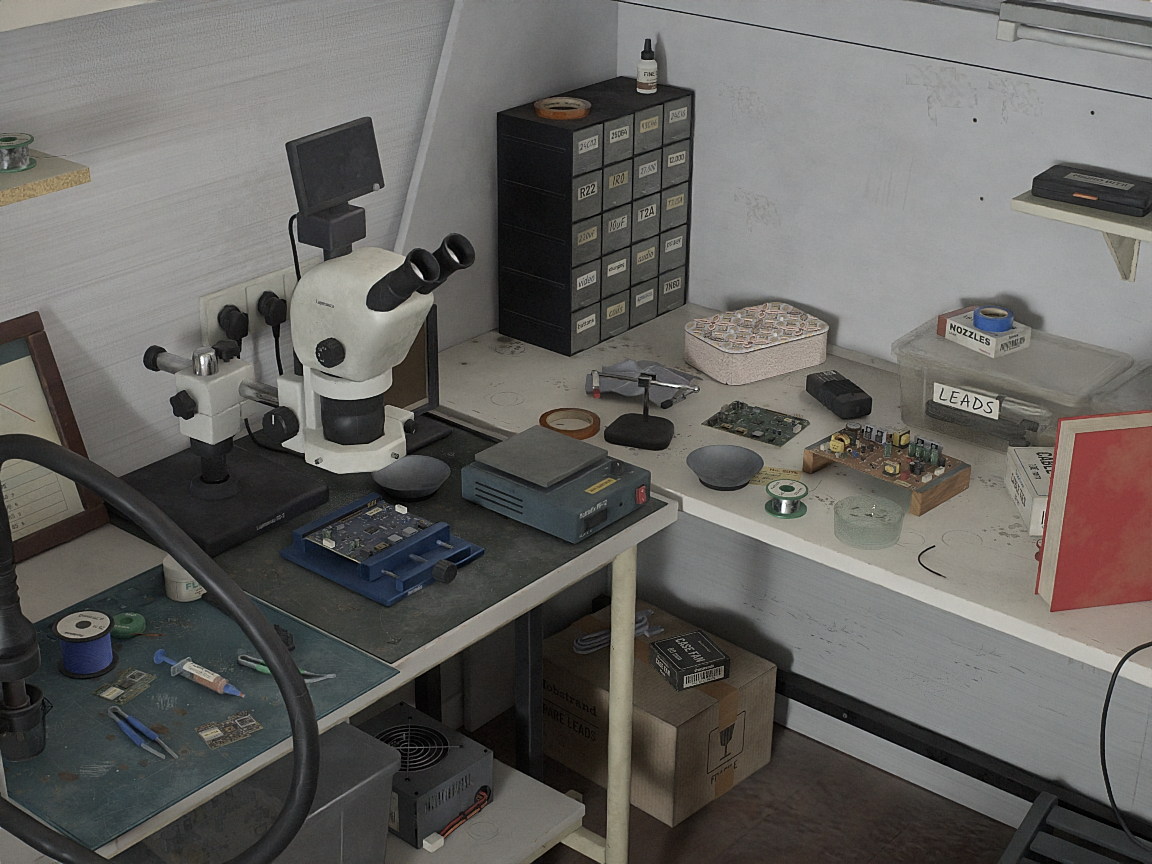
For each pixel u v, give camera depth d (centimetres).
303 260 260.7
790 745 317.2
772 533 232.4
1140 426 205.7
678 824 296.6
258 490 232.9
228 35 238.3
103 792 179.4
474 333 289.4
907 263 274.4
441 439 254.7
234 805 234.9
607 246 285.7
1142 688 271.7
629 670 243.8
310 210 202.4
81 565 221.5
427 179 270.6
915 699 301.1
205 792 183.3
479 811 251.2
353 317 205.8
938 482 236.3
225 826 231.6
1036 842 272.1
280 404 222.1
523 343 287.6
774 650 318.3
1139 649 203.9
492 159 280.8
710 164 292.5
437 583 218.0
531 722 266.2
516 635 261.4
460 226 279.4
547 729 311.3
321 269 207.0
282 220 255.3
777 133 282.1
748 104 283.8
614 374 268.9
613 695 245.6
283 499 230.7
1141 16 205.8
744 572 316.9
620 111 276.7
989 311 256.0
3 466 221.4
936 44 259.0
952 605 217.4
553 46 284.5
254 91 244.5
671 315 299.2
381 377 213.9
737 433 257.2
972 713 294.3
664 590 331.2
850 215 278.2
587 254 282.2
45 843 168.3
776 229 288.2
